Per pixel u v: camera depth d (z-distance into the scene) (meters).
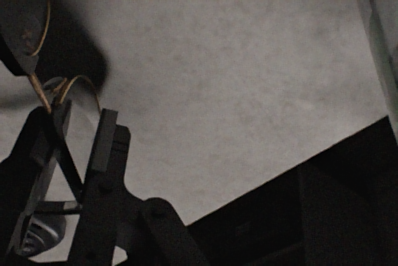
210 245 1.907
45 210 0.194
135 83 0.182
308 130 0.197
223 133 0.202
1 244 0.113
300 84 0.176
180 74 0.177
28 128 0.159
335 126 0.194
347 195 1.579
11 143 0.219
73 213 0.191
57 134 0.147
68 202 0.192
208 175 0.229
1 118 0.205
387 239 1.549
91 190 0.141
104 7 0.155
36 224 0.256
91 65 0.176
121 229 0.145
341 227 1.445
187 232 0.142
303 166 1.470
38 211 0.195
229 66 0.172
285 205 1.577
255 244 1.541
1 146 0.222
